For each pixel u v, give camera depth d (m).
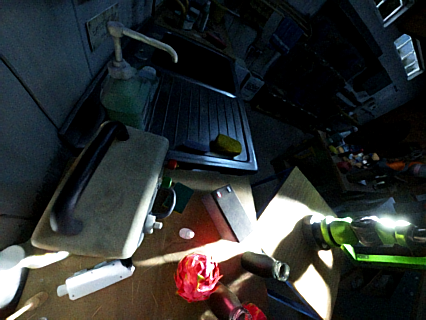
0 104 0.132
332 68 2.062
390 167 1.179
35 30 0.148
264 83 2.245
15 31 0.127
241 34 1.665
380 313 0.809
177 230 0.343
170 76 0.585
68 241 0.111
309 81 2.233
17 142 0.167
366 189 1.324
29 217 0.204
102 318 0.209
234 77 0.843
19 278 0.175
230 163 0.499
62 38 0.200
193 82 0.636
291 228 0.545
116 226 0.134
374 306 0.896
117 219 0.138
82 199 0.131
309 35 1.396
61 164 0.284
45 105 0.209
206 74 1.057
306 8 1.366
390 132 2.999
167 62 0.945
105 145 0.127
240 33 1.653
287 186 0.652
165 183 0.210
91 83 0.332
